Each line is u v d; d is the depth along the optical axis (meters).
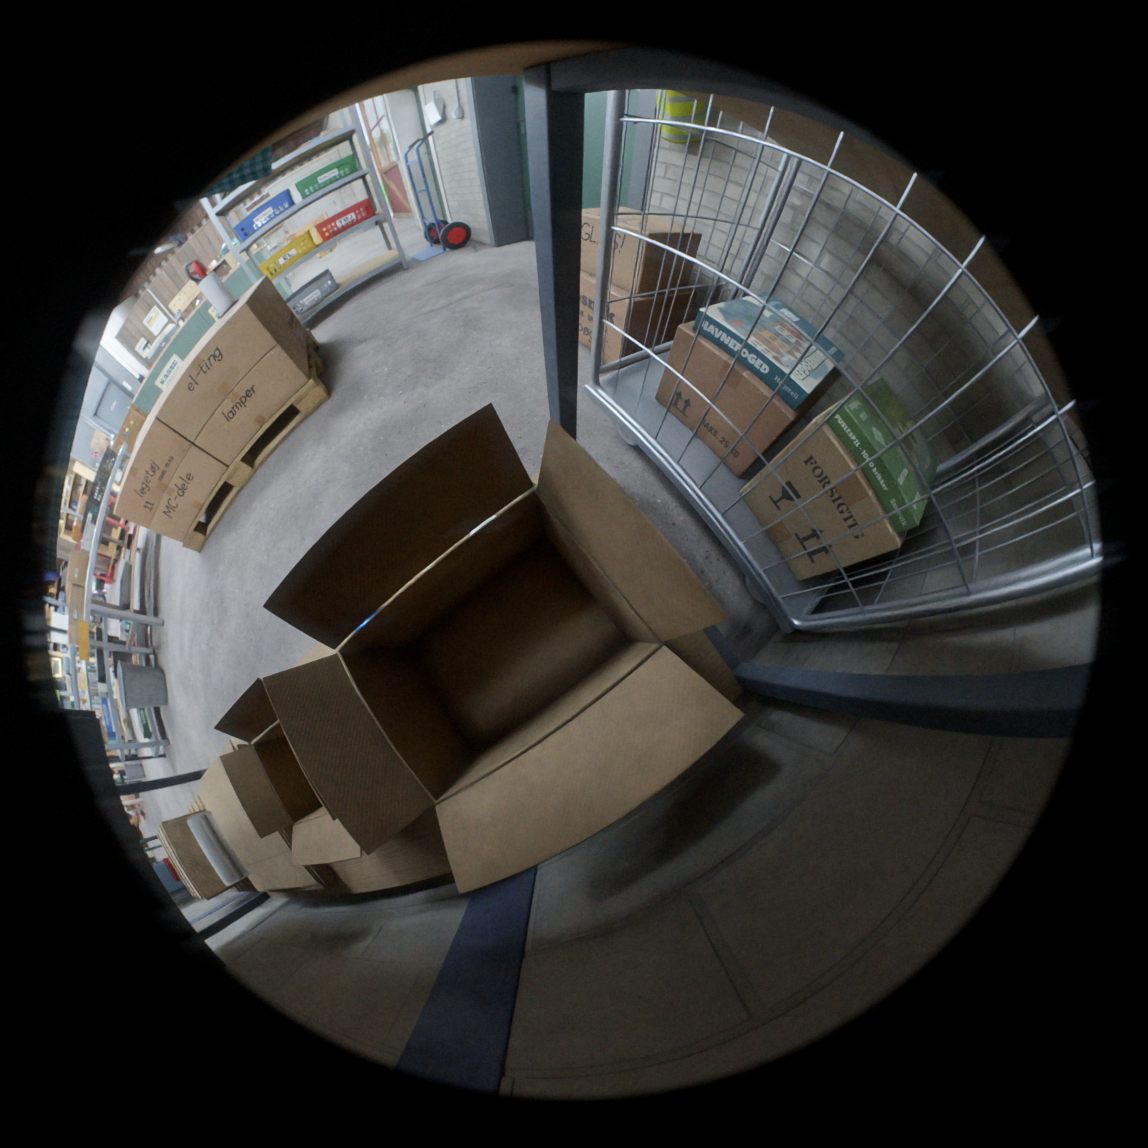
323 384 0.954
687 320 0.787
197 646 0.666
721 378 0.475
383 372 0.941
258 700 0.289
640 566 0.286
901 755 0.155
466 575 0.447
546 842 0.212
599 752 0.269
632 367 0.712
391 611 0.360
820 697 0.284
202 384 0.356
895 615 0.277
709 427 0.602
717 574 0.761
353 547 0.274
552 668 0.513
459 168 0.631
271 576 0.751
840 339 0.448
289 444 0.878
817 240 0.259
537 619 0.532
